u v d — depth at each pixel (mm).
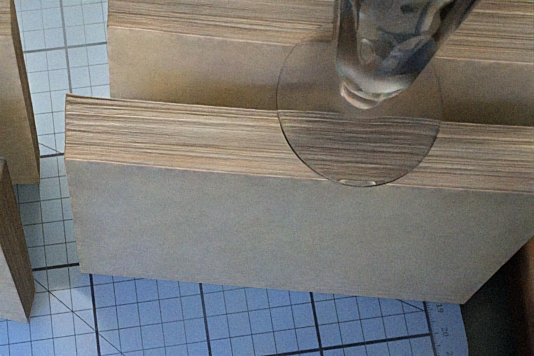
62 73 454
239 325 421
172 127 328
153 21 339
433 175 324
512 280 419
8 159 416
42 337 418
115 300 423
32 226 432
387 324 421
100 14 463
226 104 378
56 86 452
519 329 413
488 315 425
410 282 405
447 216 343
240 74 357
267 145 327
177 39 341
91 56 457
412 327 421
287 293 425
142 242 387
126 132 327
